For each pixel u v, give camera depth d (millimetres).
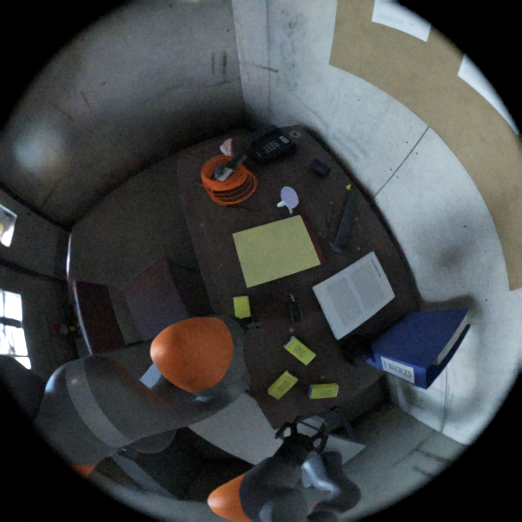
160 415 111
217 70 1001
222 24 440
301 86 638
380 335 479
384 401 841
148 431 84
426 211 396
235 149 781
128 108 937
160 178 1707
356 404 905
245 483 83
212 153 782
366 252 586
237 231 634
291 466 130
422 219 427
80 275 1382
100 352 432
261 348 505
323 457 359
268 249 599
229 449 429
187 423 126
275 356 494
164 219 1517
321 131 762
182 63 770
